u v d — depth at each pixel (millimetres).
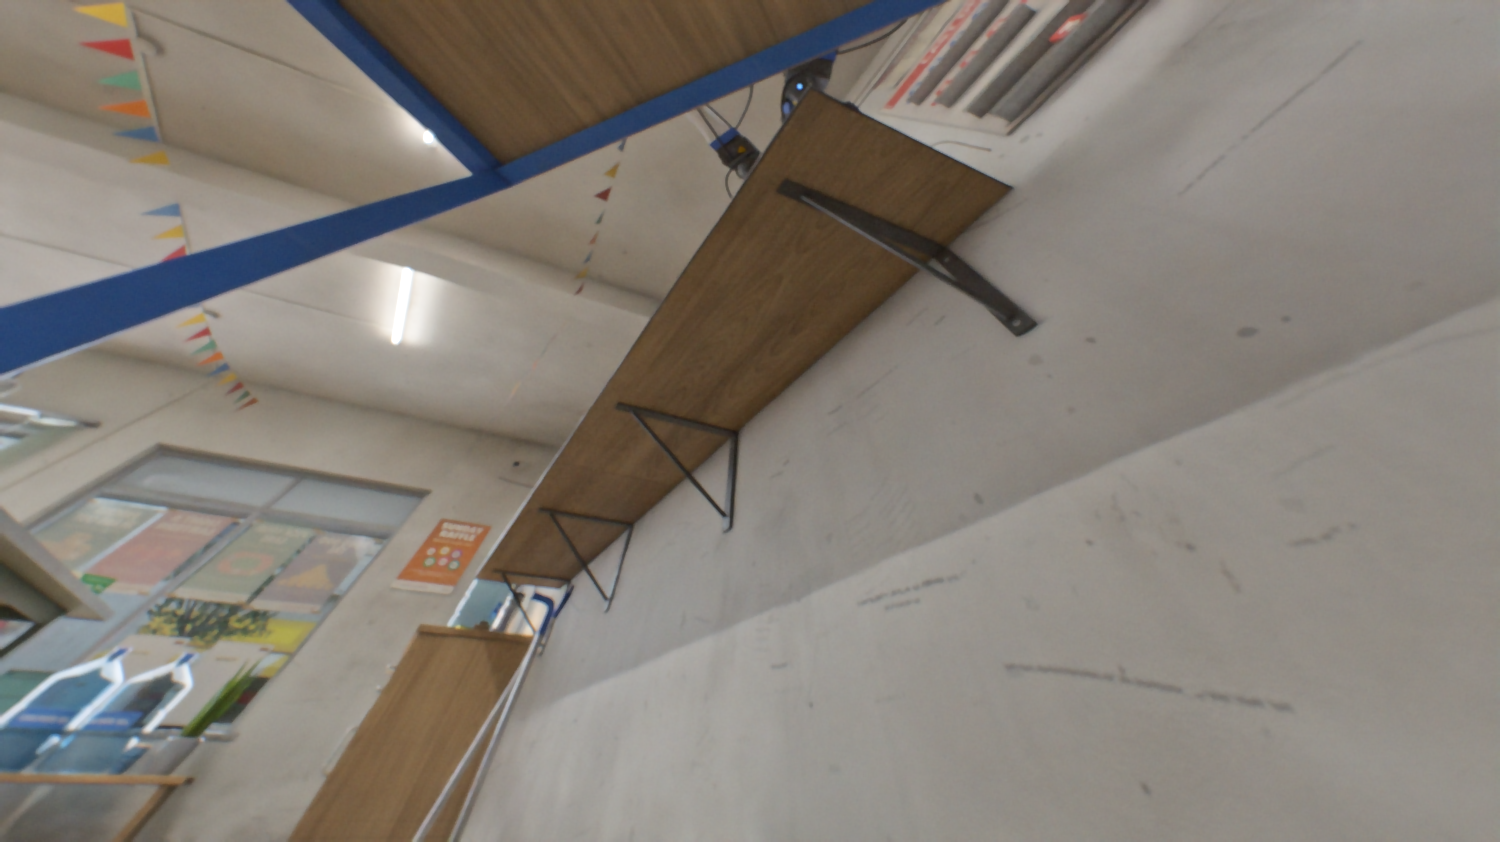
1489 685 178
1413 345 242
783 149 593
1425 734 184
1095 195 493
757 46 496
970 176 618
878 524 508
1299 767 204
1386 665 199
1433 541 205
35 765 2044
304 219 2488
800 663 496
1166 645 261
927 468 490
